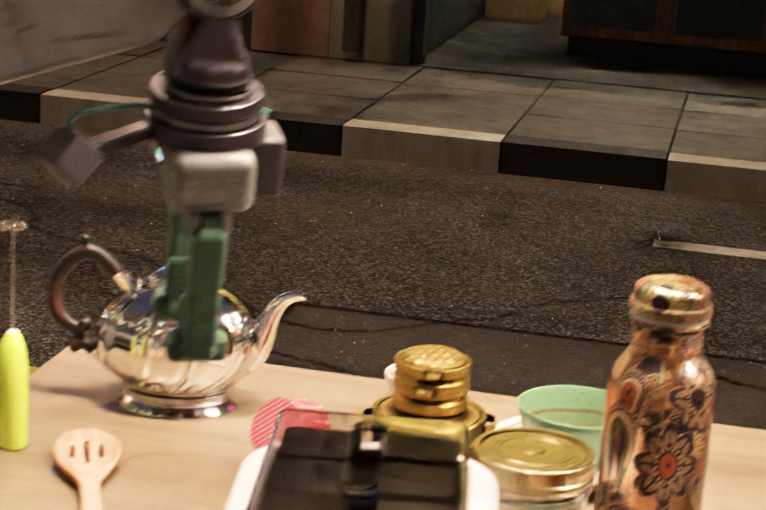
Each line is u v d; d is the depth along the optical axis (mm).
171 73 947
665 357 1255
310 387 1782
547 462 1405
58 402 1692
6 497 1464
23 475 1512
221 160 948
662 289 1247
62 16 909
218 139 949
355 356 4248
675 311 1243
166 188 962
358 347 4318
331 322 4505
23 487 1487
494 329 4538
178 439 1618
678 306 1242
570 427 1542
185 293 993
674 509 1274
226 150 954
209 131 949
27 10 903
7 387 1545
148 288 1663
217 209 960
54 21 910
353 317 4560
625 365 1269
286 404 1533
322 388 1781
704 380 1260
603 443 1293
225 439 1626
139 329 1638
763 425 3957
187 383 1655
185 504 1474
